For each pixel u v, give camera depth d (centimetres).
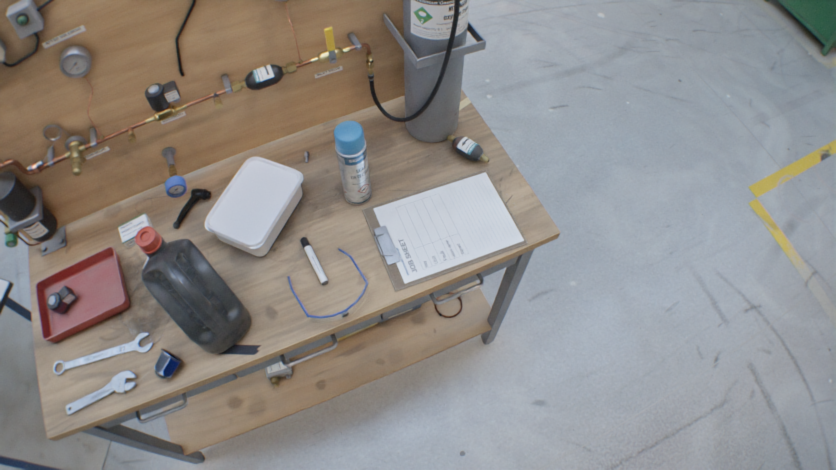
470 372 195.5
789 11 322.1
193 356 106.6
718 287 211.6
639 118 259.2
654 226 226.9
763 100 270.5
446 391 192.0
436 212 123.7
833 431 176.9
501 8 302.7
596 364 196.3
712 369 193.6
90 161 107.6
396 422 186.3
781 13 319.5
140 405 101.5
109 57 89.4
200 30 94.9
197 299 88.9
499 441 182.6
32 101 87.5
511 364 196.9
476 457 179.9
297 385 171.6
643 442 180.6
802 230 226.2
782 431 179.0
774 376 190.8
